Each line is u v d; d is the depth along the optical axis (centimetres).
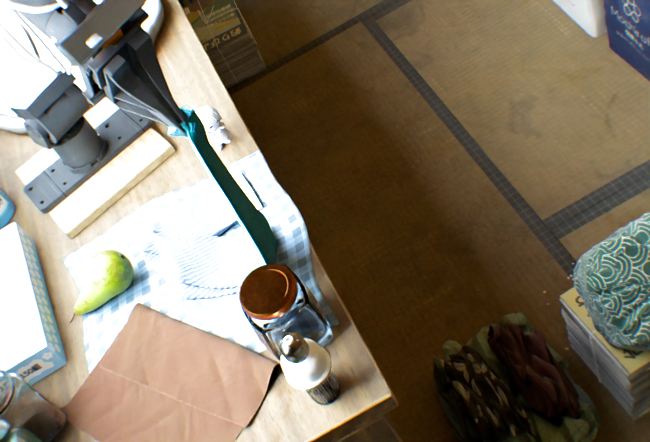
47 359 105.1
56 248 120.2
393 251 192.9
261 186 113.8
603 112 196.2
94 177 124.2
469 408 147.2
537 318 171.2
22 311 108.5
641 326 128.8
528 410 151.6
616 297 129.5
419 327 179.0
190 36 139.5
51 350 104.4
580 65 207.0
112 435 97.8
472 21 229.0
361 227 200.0
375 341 180.6
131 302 109.2
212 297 105.1
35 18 84.6
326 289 100.4
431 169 203.3
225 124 123.8
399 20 239.2
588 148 191.7
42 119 113.7
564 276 174.8
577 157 191.2
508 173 195.0
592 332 146.1
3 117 138.0
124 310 108.9
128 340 105.5
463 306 178.5
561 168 190.9
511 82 211.2
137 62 84.2
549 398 145.2
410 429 166.3
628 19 188.3
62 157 122.8
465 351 159.3
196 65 134.4
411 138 211.4
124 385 101.7
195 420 95.6
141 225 116.8
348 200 206.3
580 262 142.5
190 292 105.7
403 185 203.3
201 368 99.2
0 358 104.9
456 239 189.1
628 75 200.2
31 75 112.6
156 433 96.3
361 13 246.6
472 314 176.7
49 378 106.5
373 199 203.8
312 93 233.3
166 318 104.6
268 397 94.3
